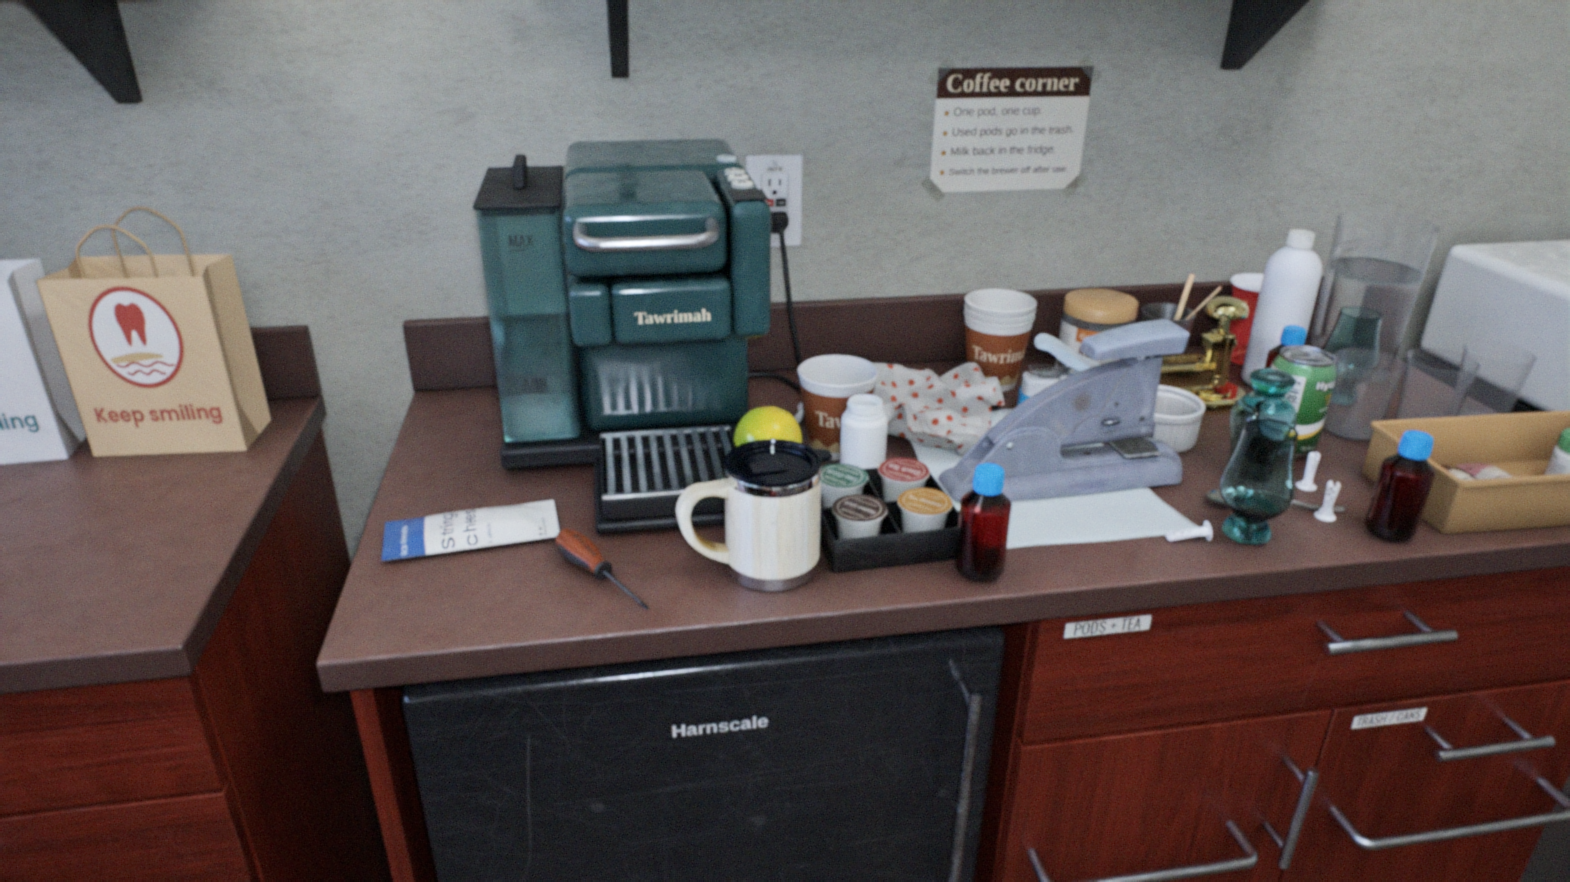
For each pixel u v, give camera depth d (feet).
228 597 3.080
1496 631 3.490
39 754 2.874
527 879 3.266
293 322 4.086
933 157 4.235
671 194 2.966
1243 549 3.221
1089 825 3.570
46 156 3.677
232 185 3.825
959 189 4.315
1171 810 3.610
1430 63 4.431
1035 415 3.426
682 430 3.610
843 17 3.934
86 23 3.276
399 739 3.173
